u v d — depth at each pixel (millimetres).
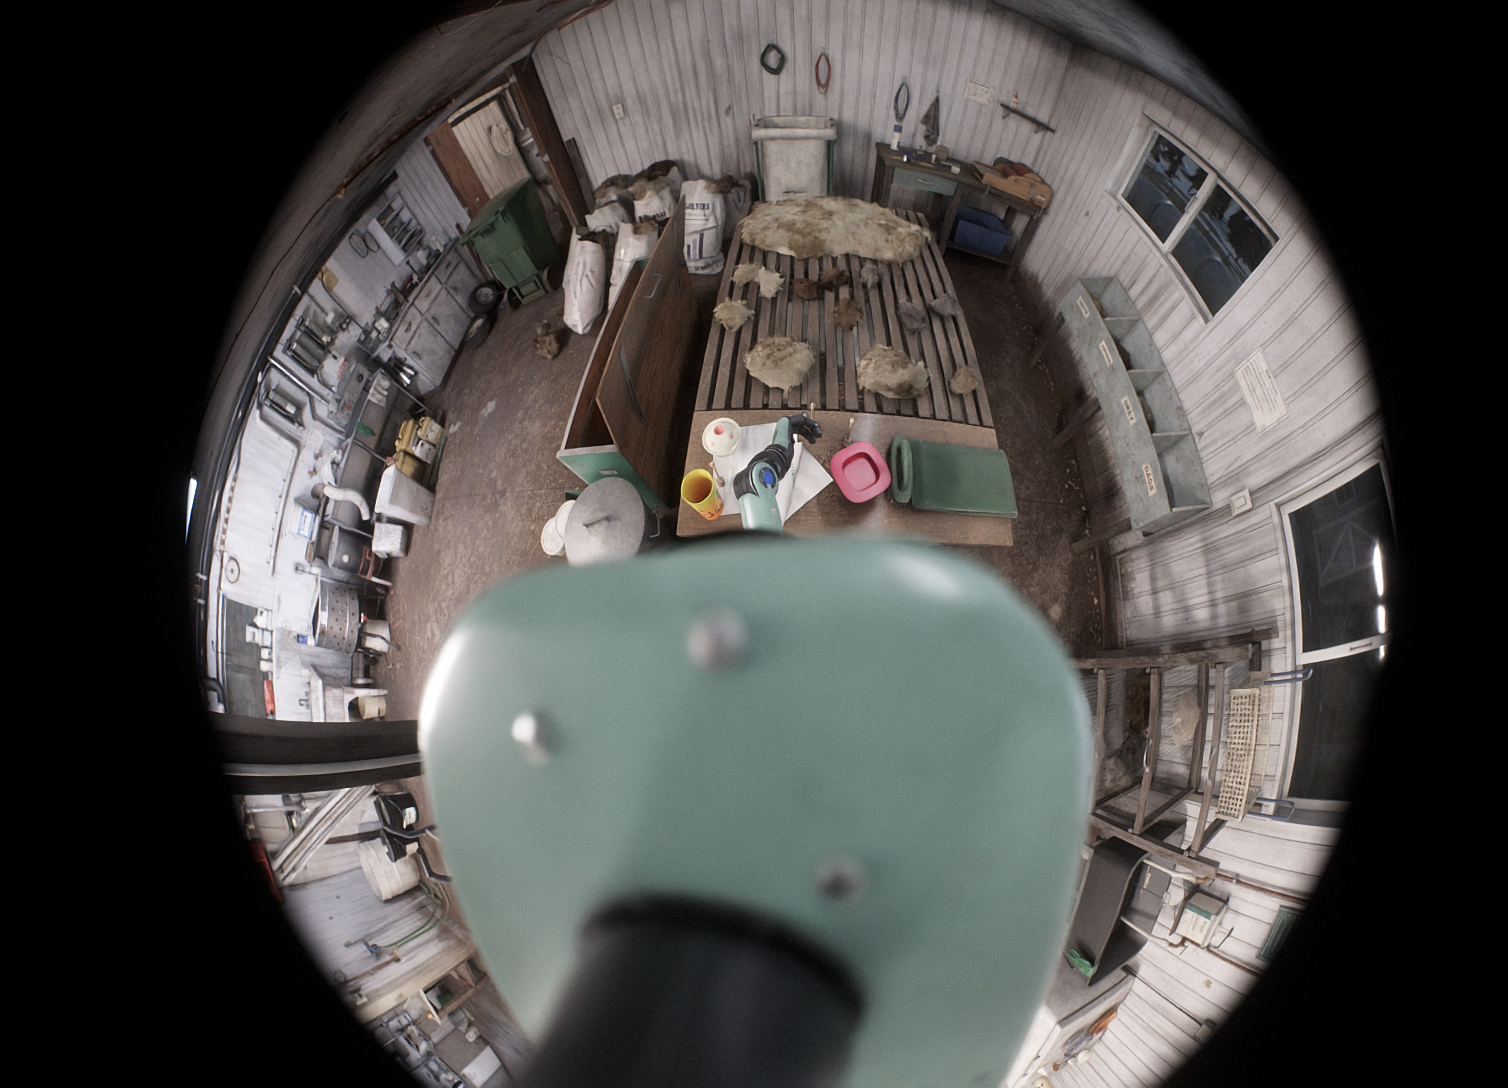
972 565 64
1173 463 973
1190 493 875
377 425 1410
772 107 1385
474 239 1408
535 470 1868
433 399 2172
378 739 251
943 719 53
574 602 60
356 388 1109
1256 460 450
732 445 863
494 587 65
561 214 2819
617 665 56
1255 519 486
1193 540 878
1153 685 737
